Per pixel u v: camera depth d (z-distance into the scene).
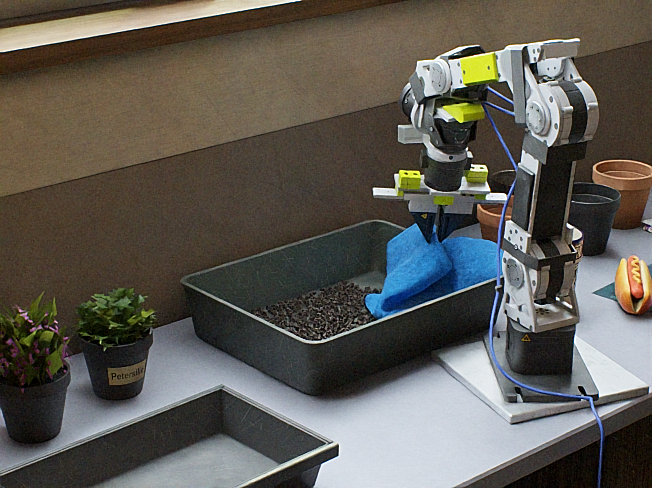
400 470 1.855
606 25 2.788
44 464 1.755
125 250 2.174
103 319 1.986
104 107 2.083
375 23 2.388
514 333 2.046
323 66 2.338
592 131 1.944
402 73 2.460
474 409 2.009
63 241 2.096
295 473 1.752
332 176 2.415
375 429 1.954
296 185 2.367
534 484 2.488
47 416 1.898
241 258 2.331
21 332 1.884
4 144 1.992
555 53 1.930
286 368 2.053
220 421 1.930
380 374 2.107
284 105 2.306
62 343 1.935
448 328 2.176
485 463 1.873
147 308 2.232
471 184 2.253
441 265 2.271
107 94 2.080
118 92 2.092
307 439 1.818
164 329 2.244
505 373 2.010
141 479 1.821
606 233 2.530
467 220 2.671
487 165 2.666
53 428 1.916
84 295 2.147
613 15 2.793
